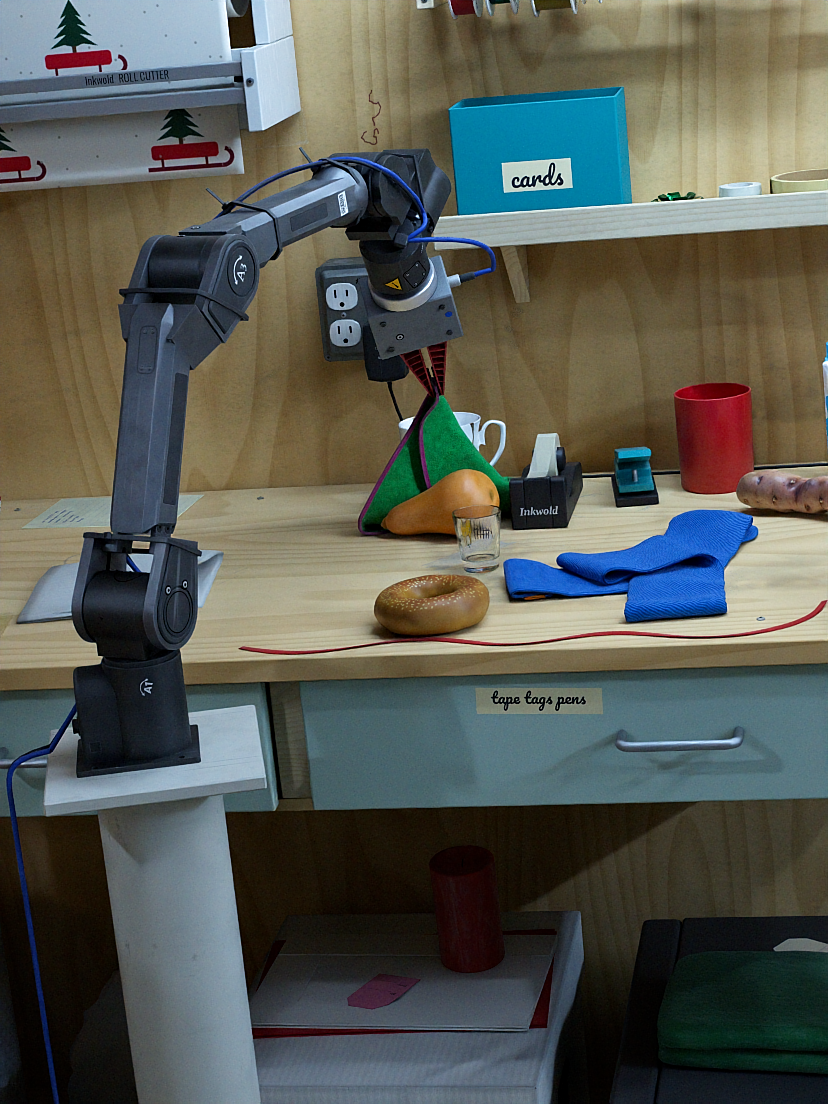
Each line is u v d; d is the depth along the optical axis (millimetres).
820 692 2060
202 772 1936
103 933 2913
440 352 2406
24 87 2455
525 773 2127
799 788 2088
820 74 2487
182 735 1972
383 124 2579
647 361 2602
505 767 2129
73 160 2495
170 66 2432
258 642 2169
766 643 2039
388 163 2201
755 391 2592
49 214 2670
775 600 2144
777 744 2080
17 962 2945
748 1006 2336
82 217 2664
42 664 2166
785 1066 2294
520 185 2462
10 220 2680
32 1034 2970
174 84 2454
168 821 1956
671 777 2105
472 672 2092
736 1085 2293
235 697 2154
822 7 2468
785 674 2061
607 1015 2830
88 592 1949
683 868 2761
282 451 2702
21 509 2724
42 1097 2955
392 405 2665
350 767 2154
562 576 2258
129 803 1910
